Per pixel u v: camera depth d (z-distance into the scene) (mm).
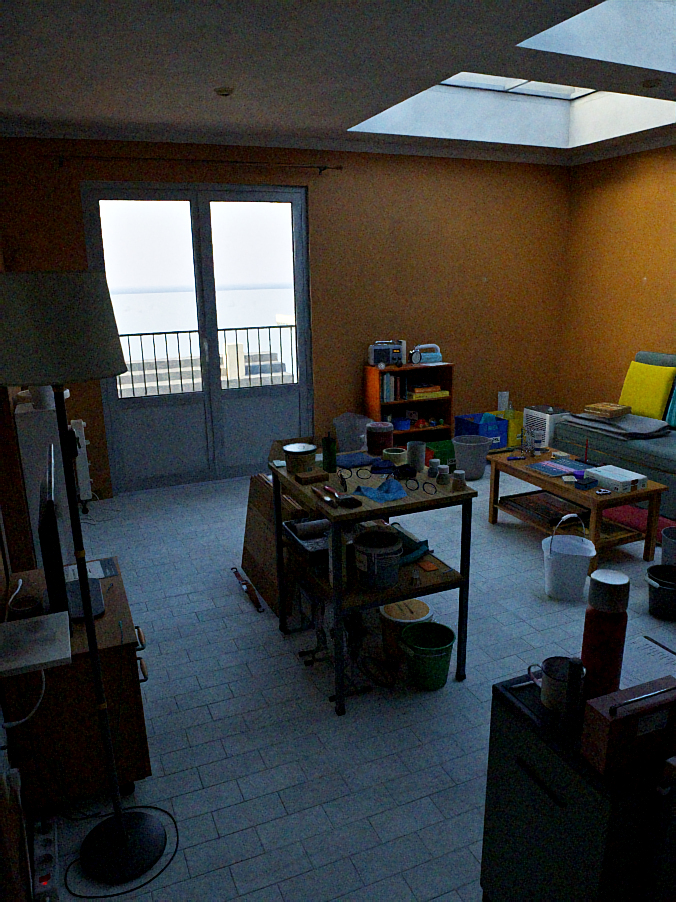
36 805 1779
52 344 1246
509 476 4896
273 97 3463
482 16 2401
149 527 4040
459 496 2213
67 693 1742
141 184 4241
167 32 2490
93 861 1654
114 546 3757
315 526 2700
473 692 2362
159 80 3098
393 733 2158
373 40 2643
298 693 2383
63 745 1771
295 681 2456
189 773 1995
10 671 1408
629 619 2827
